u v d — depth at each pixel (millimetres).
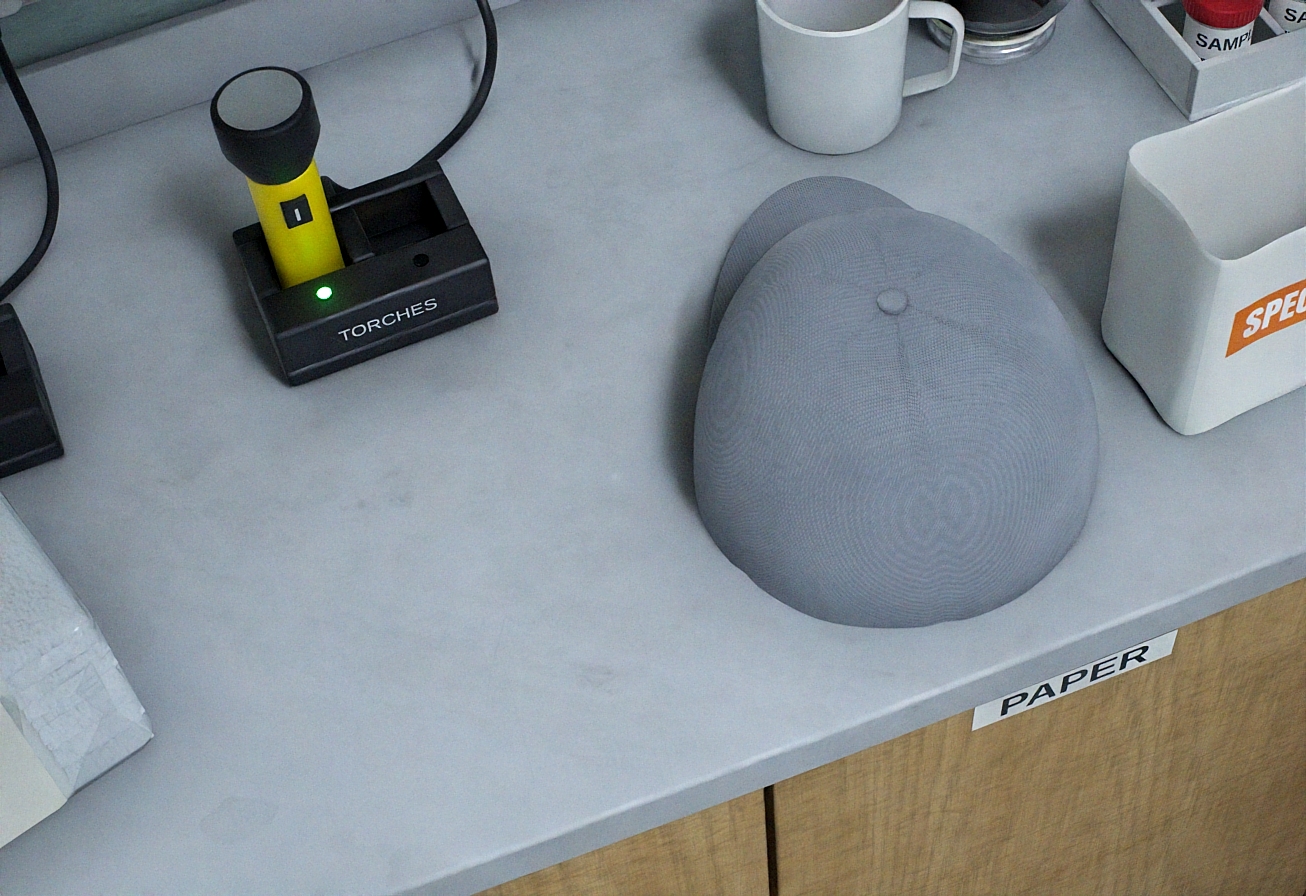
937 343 903
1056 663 932
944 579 913
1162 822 1203
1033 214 1071
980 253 922
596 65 1164
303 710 933
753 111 1132
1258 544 942
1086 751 1078
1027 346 907
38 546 999
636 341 1043
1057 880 1213
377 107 1159
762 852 1030
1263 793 1230
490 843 886
